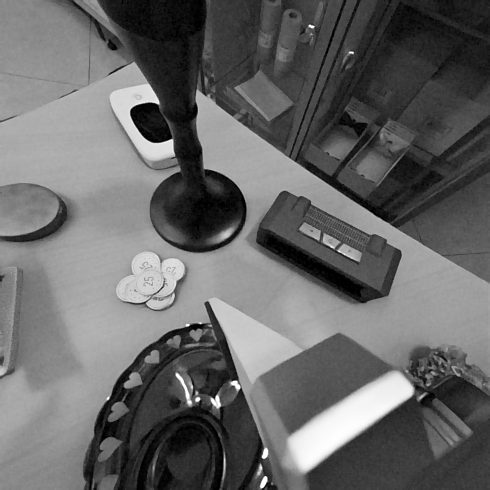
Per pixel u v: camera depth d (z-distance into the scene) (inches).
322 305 8.32
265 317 7.93
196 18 3.71
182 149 5.98
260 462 6.50
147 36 3.61
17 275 7.47
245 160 10.37
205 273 8.26
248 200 9.62
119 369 6.97
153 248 8.39
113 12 3.54
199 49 4.11
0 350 6.78
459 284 9.24
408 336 8.28
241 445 6.63
